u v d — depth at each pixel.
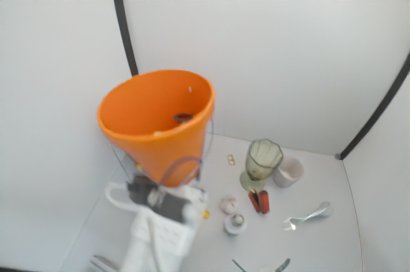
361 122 0.383
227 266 0.286
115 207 0.380
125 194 0.414
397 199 0.206
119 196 0.407
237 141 0.578
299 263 0.272
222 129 0.575
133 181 0.214
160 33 0.374
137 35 0.389
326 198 0.396
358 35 0.237
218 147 0.557
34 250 0.159
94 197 0.376
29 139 0.186
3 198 0.122
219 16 0.314
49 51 0.195
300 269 0.260
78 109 0.302
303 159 0.512
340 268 0.235
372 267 0.186
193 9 0.313
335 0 0.210
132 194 0.206
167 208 0.137
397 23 0.169
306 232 0.330
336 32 0.256
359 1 0.187
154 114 0.472
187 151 0.310
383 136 0.304
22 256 0.126
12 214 0.134
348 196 0.388
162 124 0.507
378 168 0.303
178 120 0.419
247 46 0.350
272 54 0.346
